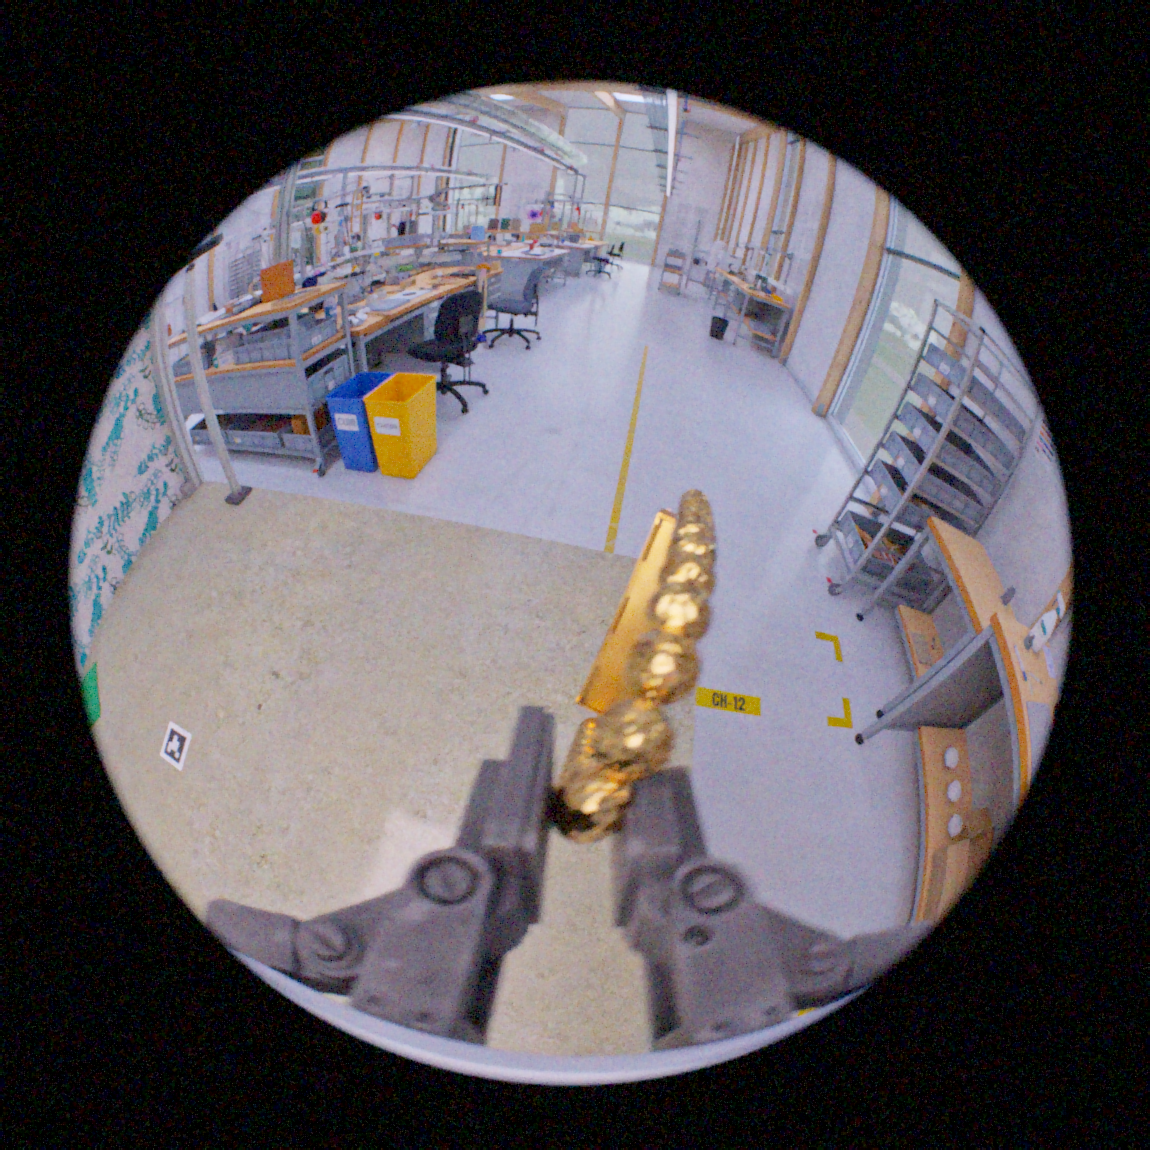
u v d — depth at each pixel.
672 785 0.072
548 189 10.294
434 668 0.586
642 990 0.318
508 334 3.817
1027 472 1.031
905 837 1.139
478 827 0.061
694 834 0.060
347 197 6.160
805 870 1.103
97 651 0.424
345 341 1.913
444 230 11.663
